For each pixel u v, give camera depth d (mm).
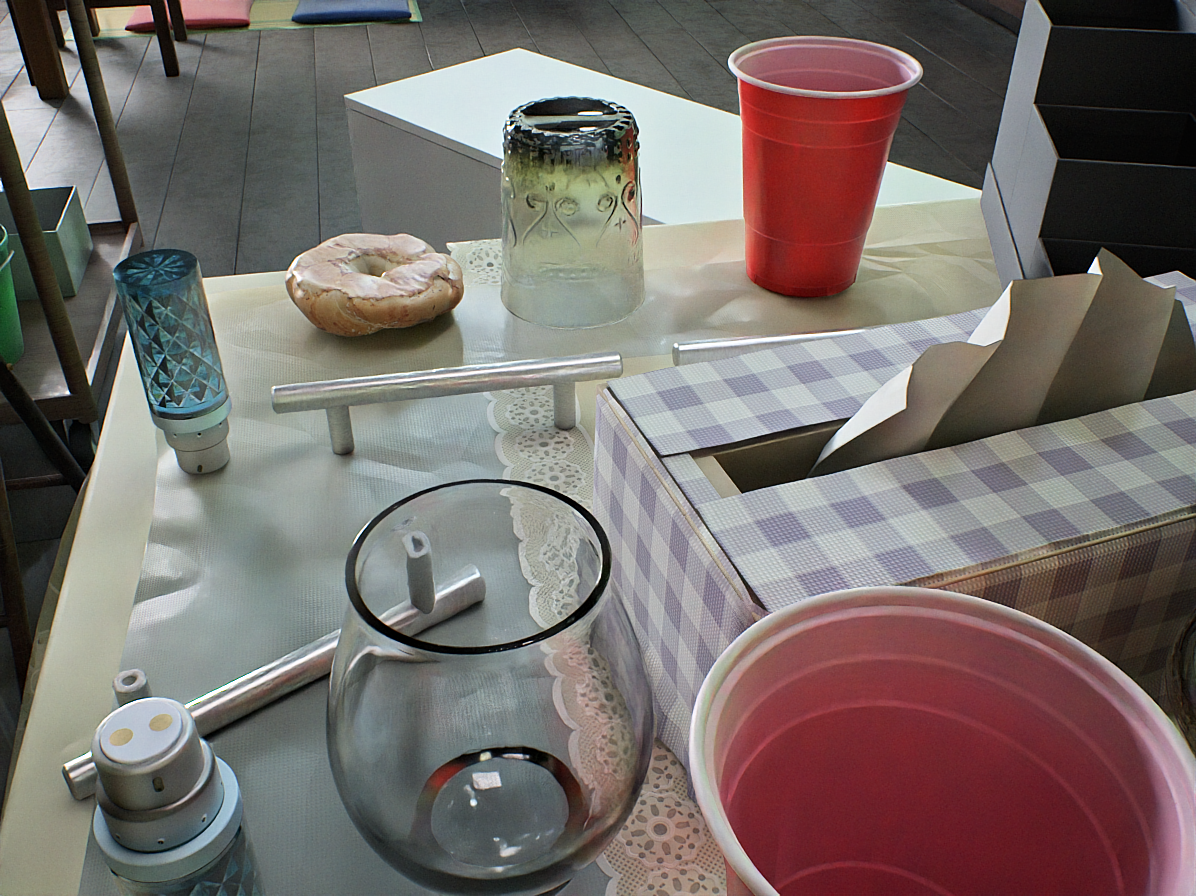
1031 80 610
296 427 513
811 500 324
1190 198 534
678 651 343
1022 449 344
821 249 597
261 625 409
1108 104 594
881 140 567
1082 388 374
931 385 336
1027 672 249
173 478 483
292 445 501
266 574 432
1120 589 326
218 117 3031
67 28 3737
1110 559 317
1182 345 380
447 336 581
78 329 1832
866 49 604
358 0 3838
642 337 582
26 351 1774
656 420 358
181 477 484
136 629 409
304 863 329
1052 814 252
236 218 2495
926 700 265
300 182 2665
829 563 302
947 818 277
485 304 610
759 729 253
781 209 587
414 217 1917
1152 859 217
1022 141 617
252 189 2630
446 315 599
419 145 1819
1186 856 203
